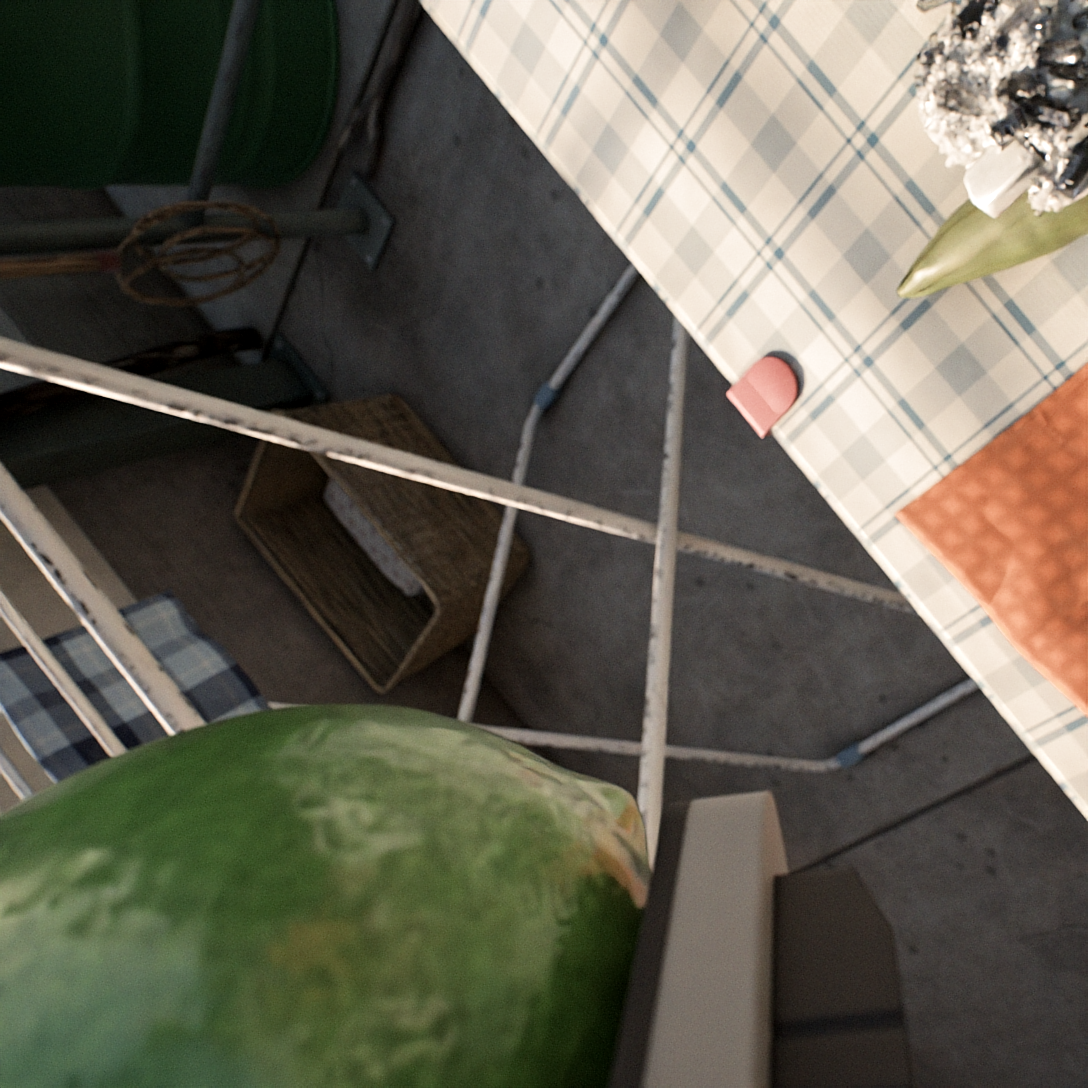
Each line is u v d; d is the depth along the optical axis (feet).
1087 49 0.791
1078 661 1.188
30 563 4.721
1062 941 4.500
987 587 1.216
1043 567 1.163
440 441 5.436
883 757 4.630
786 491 4.306
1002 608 1.211
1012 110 0.823
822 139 1.107
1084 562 1.120
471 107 4.381
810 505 4.267
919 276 1.041
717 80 1.146
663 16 1.150
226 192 5.544
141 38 3.876
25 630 1.715
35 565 4.731
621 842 0.196
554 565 5.343
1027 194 0.918
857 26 1.037
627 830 0.207
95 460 4.928
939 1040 5.228
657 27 1.159
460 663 6.023
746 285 1.236
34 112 3.762
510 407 5.027
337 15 4.571
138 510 5.221
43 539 1.494
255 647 5.225
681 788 5.534
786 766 4.579
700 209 1.227
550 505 2.427
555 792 0.189
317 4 4.487
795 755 4.939
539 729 6.045
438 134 4.547
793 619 4.583
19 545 4.734
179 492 5.432
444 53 4.340
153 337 5.863
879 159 1.082
